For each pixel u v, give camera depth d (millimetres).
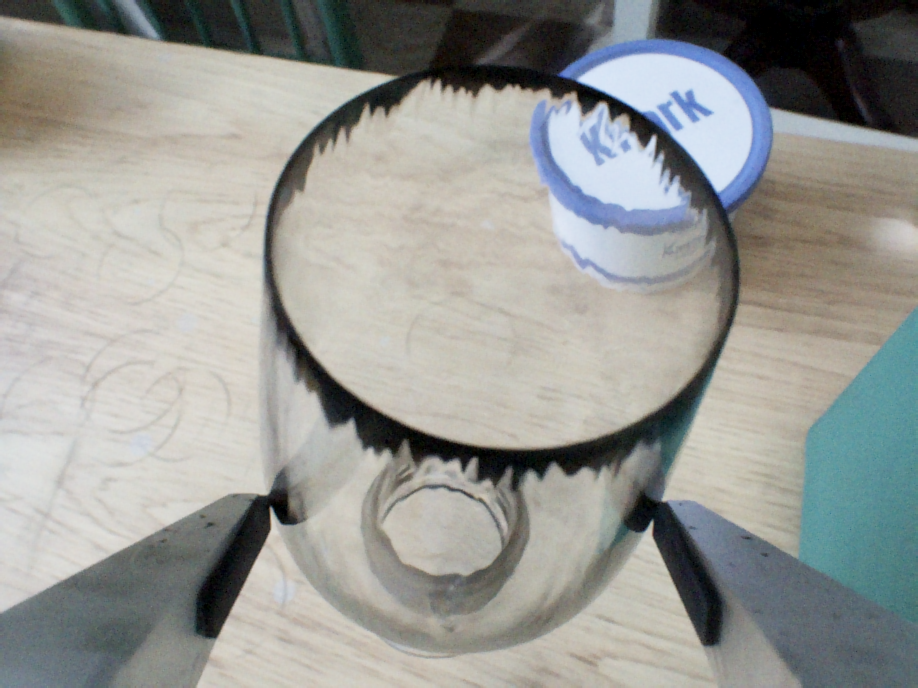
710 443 374
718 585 113
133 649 90
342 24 847
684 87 360
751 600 105
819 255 406
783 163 432
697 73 362
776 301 399
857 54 1150
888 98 1329
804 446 367
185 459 411
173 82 528
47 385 442
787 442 369
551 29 1506
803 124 799
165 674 99
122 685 84
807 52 1200
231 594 120
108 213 488
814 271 403
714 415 379
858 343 384
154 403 428
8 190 508
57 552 400
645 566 355
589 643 345
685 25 1461
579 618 350
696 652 338
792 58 1223
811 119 800
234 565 121
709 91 357
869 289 394
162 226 478
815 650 93
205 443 413
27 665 82
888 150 426
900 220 408
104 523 403
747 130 345
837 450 313
